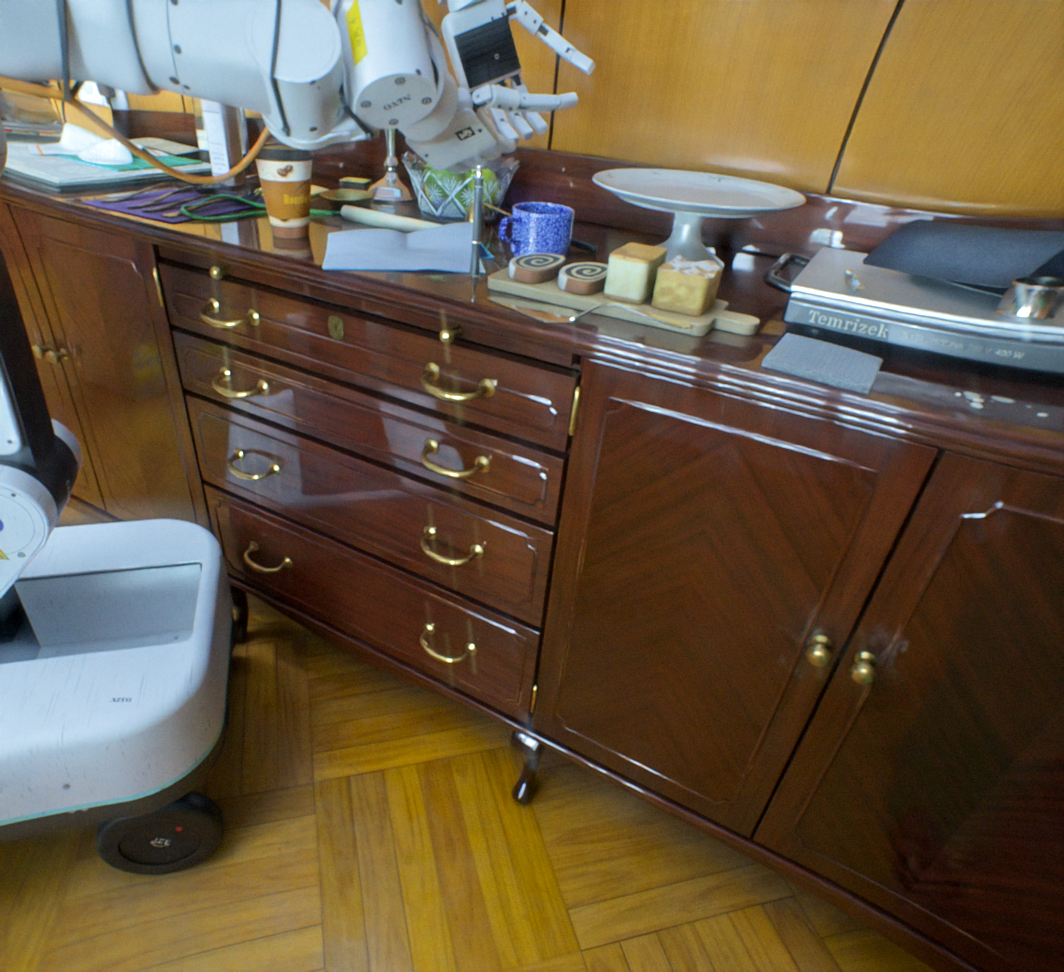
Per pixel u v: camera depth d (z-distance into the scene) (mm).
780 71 1015
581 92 1164
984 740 759
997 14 911
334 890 1131
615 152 1181
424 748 1366
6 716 922
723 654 885
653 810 1282
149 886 1120
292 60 575
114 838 1049
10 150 1350
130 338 1231
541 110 743
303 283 960
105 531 1265
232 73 583
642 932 1102
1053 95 916
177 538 1260
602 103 1155
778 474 738
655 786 1069
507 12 848
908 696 779
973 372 714
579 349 777
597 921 1113
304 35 578
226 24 569
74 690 963
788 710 874
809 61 995
